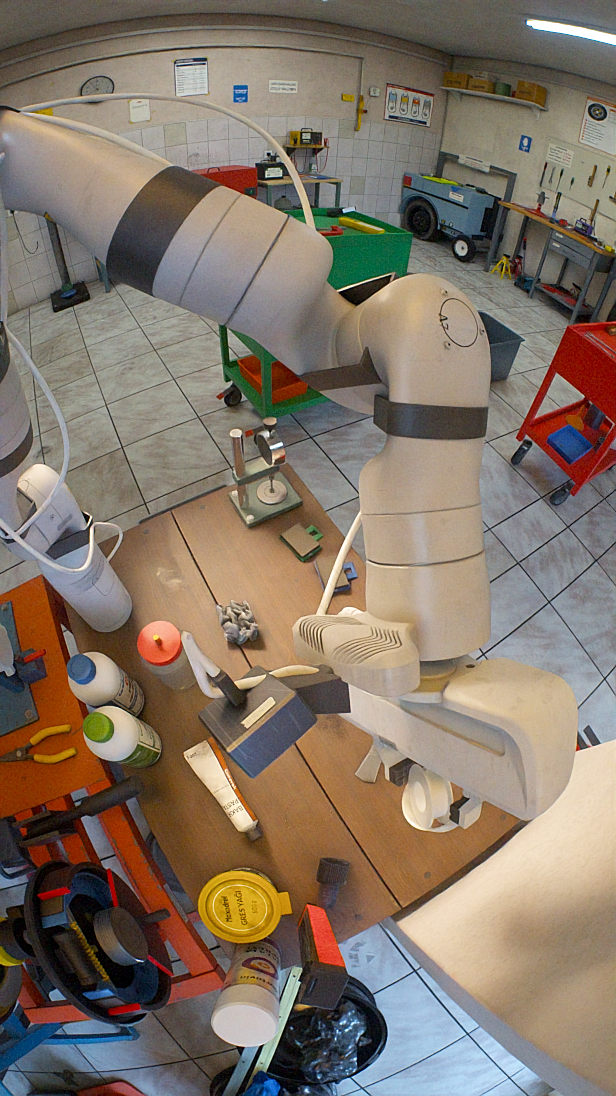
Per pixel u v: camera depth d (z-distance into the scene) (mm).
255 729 175
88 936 315
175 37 1376
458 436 197
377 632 215
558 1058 80
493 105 2290
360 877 498
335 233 1228
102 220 142
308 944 327
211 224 145
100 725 444
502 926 302
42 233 2476
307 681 201
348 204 3644
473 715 195
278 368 1911
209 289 168
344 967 253
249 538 800
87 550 535
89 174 130
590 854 322
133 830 530
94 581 577
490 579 1574
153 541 791
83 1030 612
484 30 1099
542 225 2965
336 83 2263
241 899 412
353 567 767
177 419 2003
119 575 750
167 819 536
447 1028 681
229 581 751
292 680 202
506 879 408
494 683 207
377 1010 654
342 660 204
